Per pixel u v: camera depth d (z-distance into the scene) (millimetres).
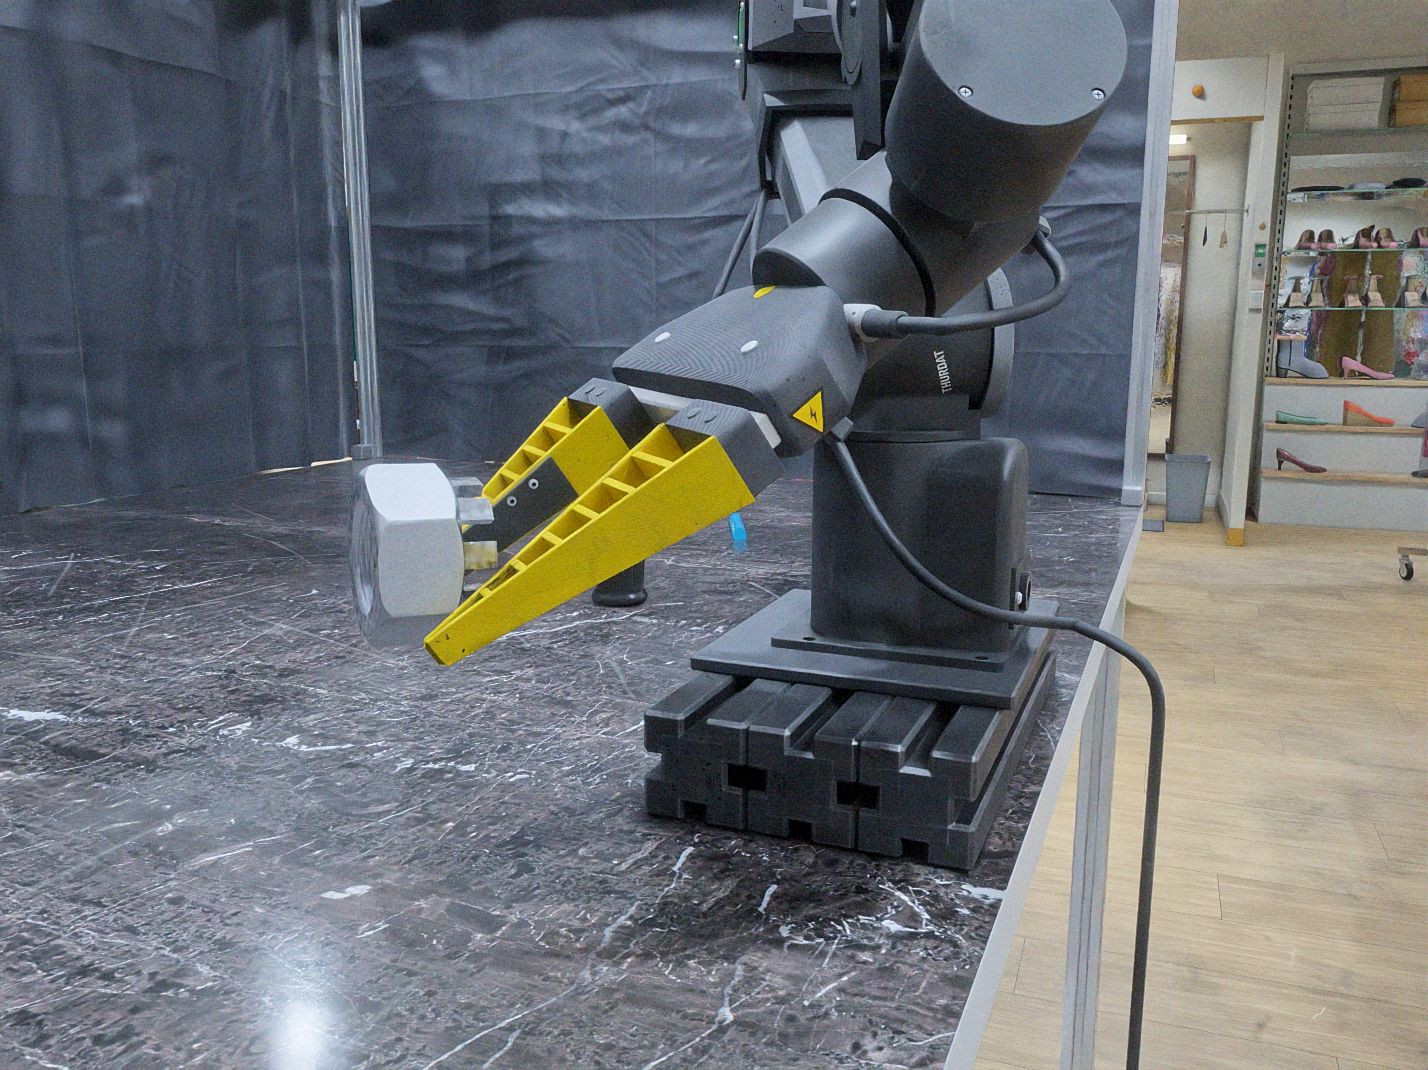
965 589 458
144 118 1175
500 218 1396
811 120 623
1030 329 1191
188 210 1228
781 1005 310
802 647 474
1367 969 1988
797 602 554
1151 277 1103
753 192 1269
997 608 451
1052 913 2171
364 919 354
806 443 324
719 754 411
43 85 1065
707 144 1277
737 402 332
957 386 459
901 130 344
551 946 339
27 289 1076
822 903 364
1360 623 4231
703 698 434
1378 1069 1723
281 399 1375
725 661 461
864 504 445
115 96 1133
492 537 372
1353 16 6150
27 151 1060
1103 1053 1759
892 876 382
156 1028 299
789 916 356
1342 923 2138
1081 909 1210
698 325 385
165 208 1204
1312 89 6079
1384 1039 1795
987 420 1214
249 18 1292
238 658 622
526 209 1371
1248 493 6727
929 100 322
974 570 455
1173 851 2424
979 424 466
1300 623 4229
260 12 1300
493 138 1382
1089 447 1183
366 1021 303
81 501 1129
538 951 336
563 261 1367
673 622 696
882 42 378
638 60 1295
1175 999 1899
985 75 314
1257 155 5789
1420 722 3199
